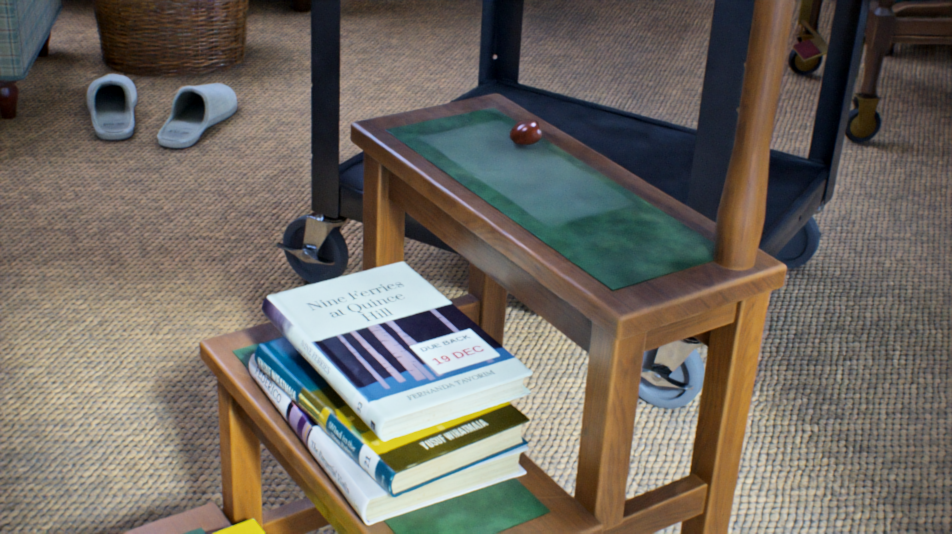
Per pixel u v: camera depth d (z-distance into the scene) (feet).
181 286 7.281
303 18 11.202
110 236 7.731
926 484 6.087
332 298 4.026
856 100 9.337
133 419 6.208
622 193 3.989
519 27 8.213
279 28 10.958
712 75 5.643
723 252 3.611
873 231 8.290
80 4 11.222
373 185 4.387
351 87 9.918
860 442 6.344
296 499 5.767
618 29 11.370
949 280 7.788
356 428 3.717
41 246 7.587
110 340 6.779
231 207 8.128
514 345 6.933
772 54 3.348
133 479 5.828
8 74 8.846
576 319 3.650
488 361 3.769
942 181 8.994
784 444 6.299
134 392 6.396
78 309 7.021
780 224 6.828
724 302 3.572
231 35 10.004
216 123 9.216
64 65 10.006
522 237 3.720
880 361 6.980
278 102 9.597
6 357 6.598
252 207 8.142
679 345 6.265
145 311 7.038
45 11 9.583
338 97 6.703
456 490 3.764
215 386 6.473
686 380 6.399
